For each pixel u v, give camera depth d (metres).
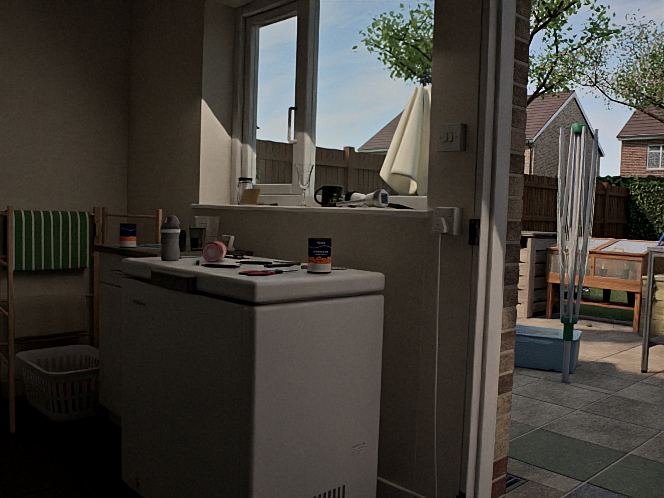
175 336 2.017
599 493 2.438
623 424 3.286
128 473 2.304
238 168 3.287
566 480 2.560
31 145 3.401
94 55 3.604
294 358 1.812
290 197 2.964
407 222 2.205
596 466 2.712
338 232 2.461
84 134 3.601
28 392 3.247
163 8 3.447
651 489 2.477
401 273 2.230
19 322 3.346
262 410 1.744
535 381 4.142
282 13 3.022
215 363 1.848
